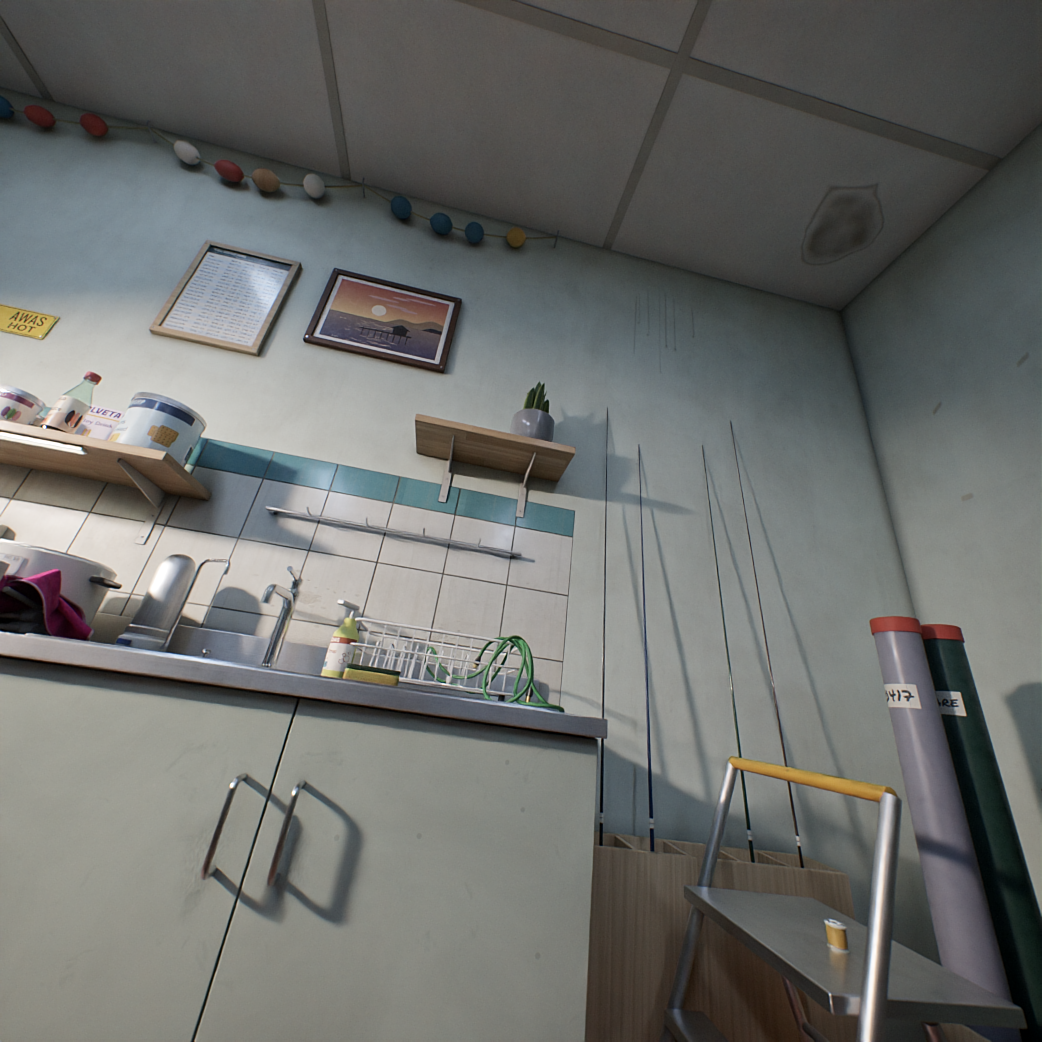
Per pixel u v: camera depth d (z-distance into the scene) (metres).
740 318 2.062
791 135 1.613
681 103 1.571
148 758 0.625
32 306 1.445
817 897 1.020
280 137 1.839
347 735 0.679
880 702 1.429
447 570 1.346
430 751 0.690
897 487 1.745
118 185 1.710
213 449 1.364
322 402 1.497
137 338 1.467
